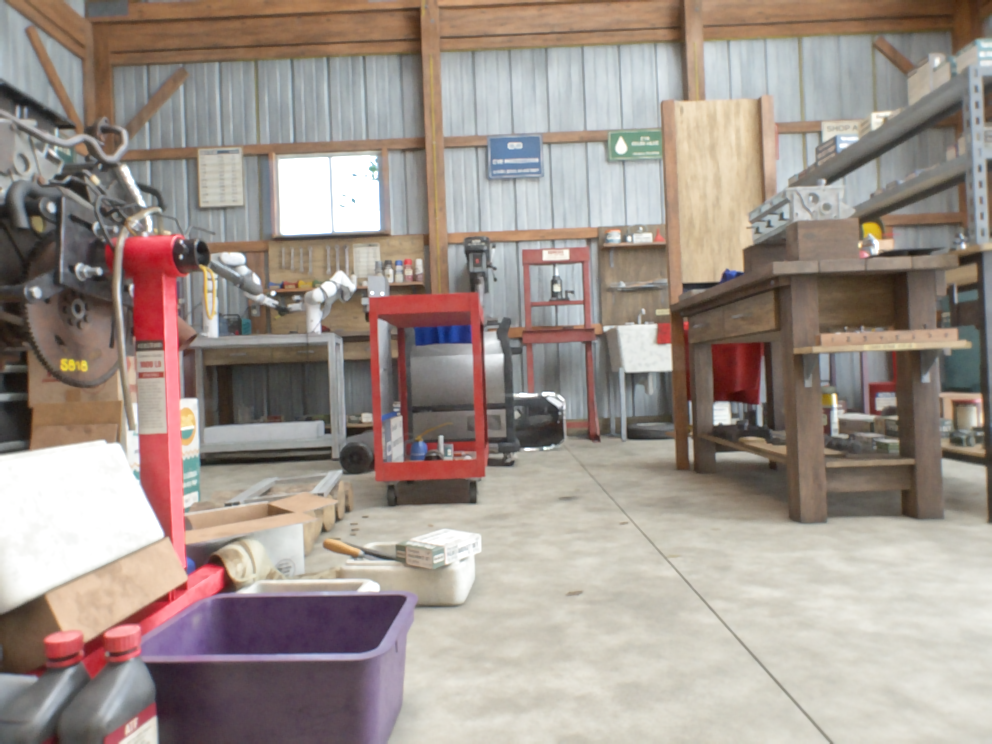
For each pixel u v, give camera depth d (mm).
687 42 5289
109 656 785
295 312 5429
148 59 5476
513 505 2652
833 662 1154
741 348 3482
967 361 4912
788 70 5460
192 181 5502
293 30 5465
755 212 2490
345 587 1402
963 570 1626
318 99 5497
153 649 949
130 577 1027
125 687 769
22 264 1137
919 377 2159
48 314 1140
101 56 5480
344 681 862
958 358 4964
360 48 5458
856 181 5445
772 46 5460
